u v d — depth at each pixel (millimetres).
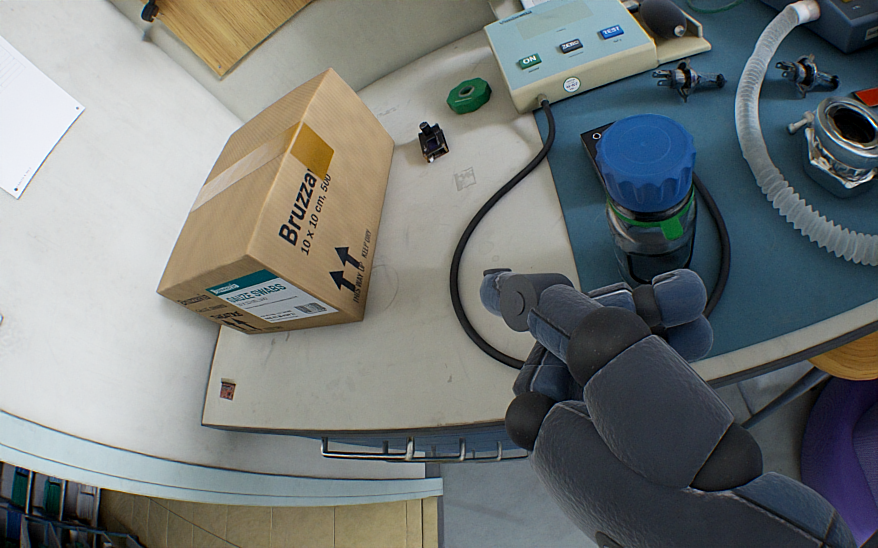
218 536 1420
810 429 616
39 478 1803
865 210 182
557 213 344
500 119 452
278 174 323
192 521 1558
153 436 423
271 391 418
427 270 388
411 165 493
